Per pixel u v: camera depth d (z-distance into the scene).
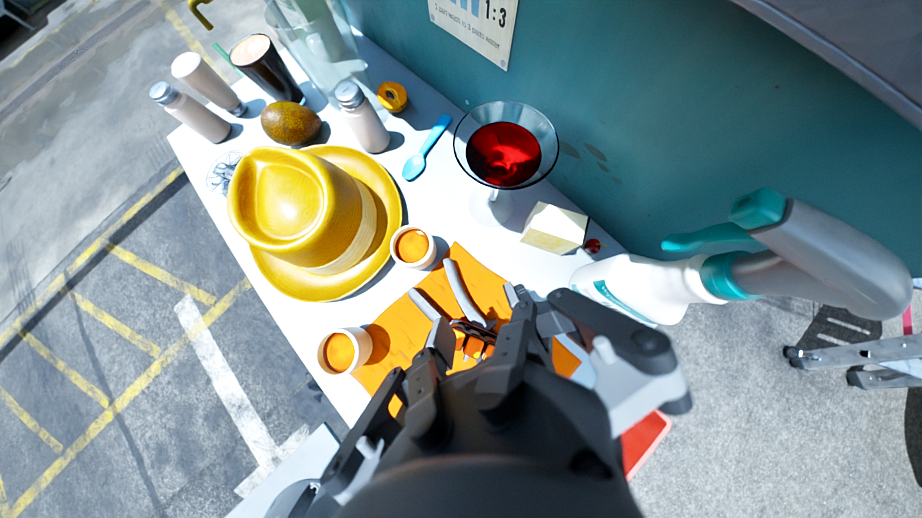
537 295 0.327
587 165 0.281
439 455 0.065
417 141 0.395
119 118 1.695
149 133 1.629
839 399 1.027
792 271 0.102
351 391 0.306
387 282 0.340
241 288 1.299
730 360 1.106
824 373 1.061
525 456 0.052
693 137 0.173
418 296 0.308
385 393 0.110
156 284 1.328
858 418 0.999
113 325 1.276
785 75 0.114
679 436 1.038
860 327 1.102
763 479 0.969
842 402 1.022
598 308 0.083
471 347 0.222
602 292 0.245
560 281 0.330
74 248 1.417
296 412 1.131
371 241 0.347
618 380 0.063
